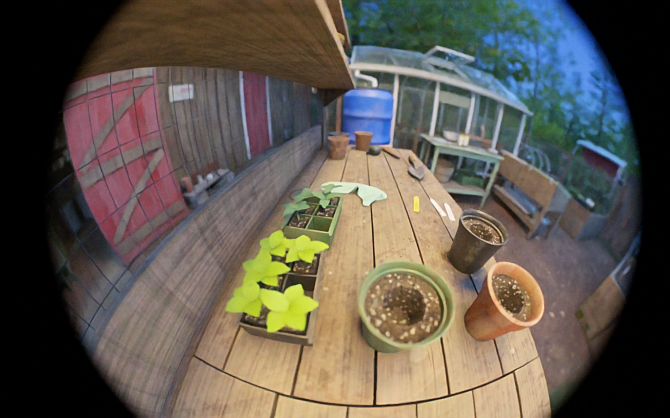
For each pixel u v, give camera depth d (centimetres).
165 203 138.9
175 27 5.2
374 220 45.0
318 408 11.8
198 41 9.3
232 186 29.6
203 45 10.7
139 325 8.0
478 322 17.2
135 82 65.5
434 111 205.8
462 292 25.9
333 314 24.0
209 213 23.7
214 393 10.1
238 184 31.5
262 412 10.0
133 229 99.1
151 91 87.6
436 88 189.0
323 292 27.3
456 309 23.2
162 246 14.7
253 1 6.2
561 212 121.7
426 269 20.2
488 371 12.6
